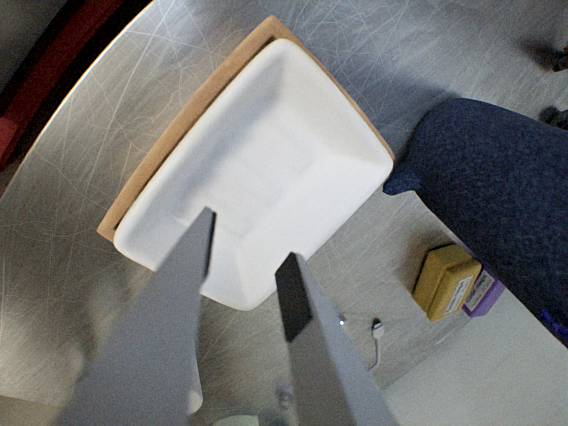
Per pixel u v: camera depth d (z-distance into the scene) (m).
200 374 0.273
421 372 0.441
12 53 0.501
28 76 0.600
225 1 0.129
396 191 0.197
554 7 0.180
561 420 0.282
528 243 0.113
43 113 0.779
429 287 0.277
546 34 0.191
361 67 0.168
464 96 0.200
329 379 0.063
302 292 0.088
